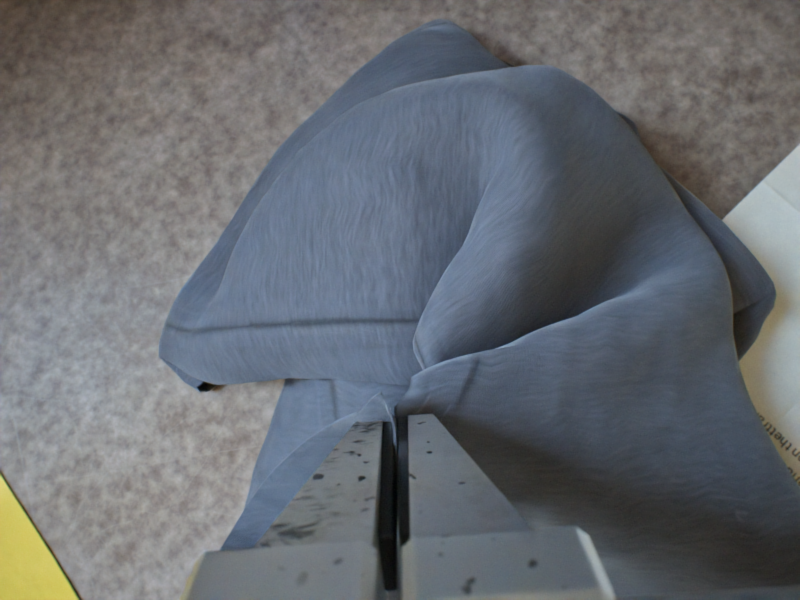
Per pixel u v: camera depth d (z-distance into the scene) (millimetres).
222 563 67
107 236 199
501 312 125
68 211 202
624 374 130
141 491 184
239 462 183
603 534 129
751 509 134
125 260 197
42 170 205
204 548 180
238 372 156
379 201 135
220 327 153
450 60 165
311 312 140
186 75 207
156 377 190
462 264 125
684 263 147
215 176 200
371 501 83
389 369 135
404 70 164
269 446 164
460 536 68
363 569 65
